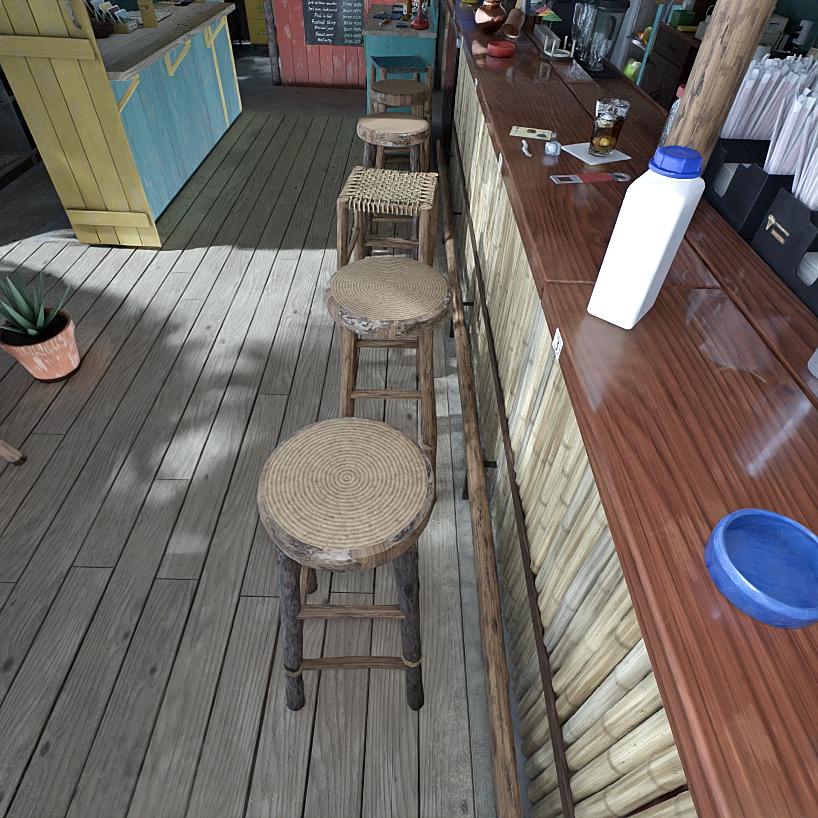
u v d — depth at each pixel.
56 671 1.453
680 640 0.428
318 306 2.758
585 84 1.703
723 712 0.391
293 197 3.707
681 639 0.429
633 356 0.694
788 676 0.411
